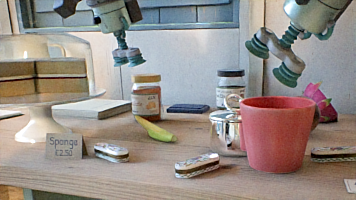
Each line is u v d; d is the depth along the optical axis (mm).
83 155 689
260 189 526
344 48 944
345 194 504
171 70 1118
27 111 1103
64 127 831
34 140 781
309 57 977
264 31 460
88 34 1180
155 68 1134
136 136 808
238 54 1038
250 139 578
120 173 597
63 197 747
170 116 993
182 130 849
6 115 1008
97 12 661
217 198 526
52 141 674
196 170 579
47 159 671
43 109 799
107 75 1197
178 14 1113
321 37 423
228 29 1028
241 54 1035
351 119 918
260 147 570
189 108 1021
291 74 448
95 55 1192
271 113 540
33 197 679
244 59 1036
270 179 560
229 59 1050
